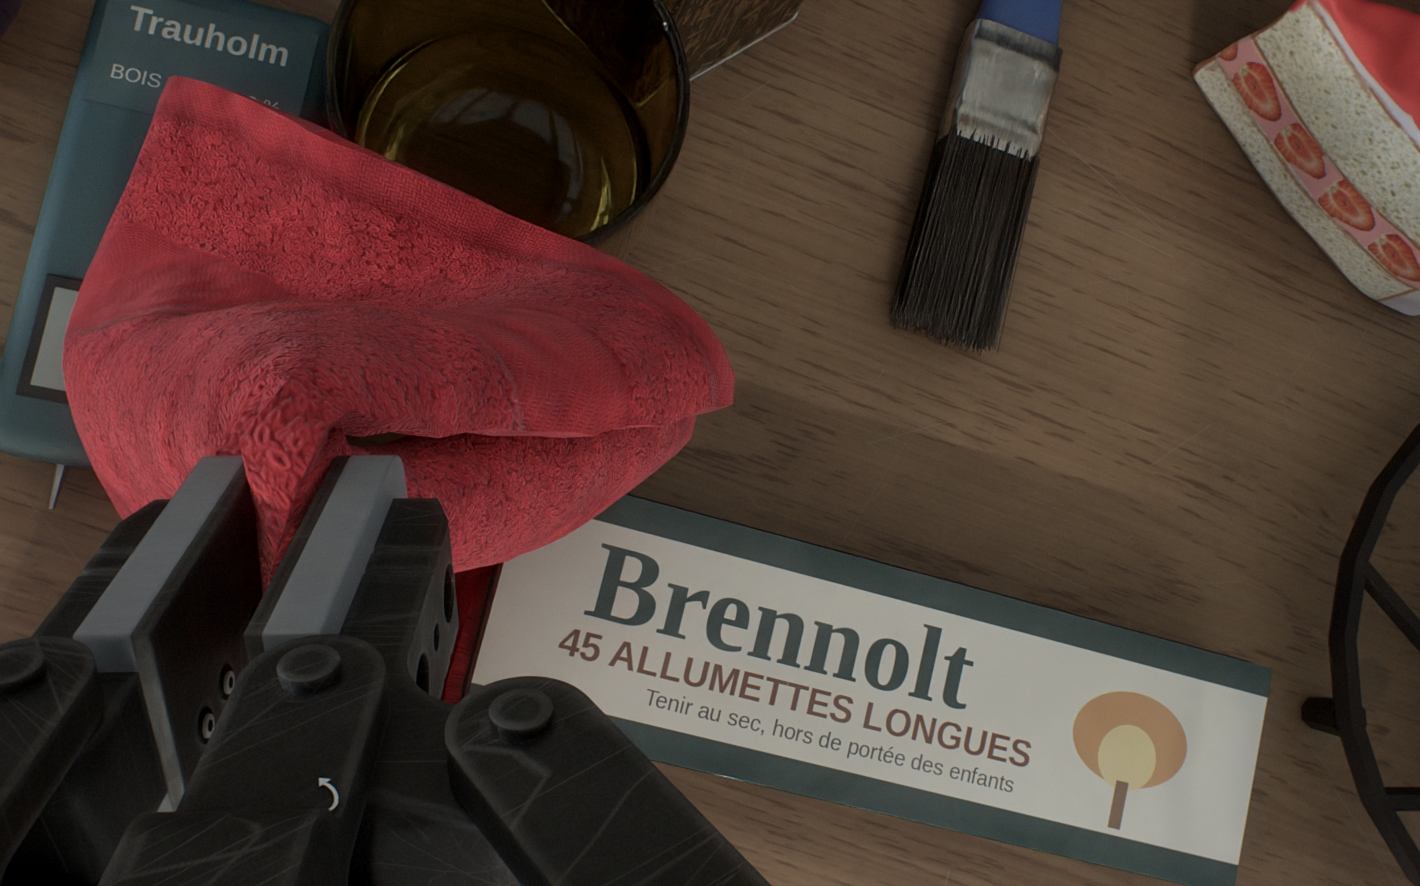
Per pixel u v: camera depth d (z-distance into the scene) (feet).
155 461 0.614
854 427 1.171
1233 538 1.238
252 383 0.482
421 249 0.820
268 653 0.345
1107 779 1.081
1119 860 1.076
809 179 1.187
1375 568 1.266
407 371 0.523
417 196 0.812
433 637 0.413
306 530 0.410
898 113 1.212
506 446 0.648
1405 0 1.344
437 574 0.420
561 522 0.742
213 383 0.509
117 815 0.352
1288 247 1.284
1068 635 1.087
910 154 1.210
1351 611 1.179
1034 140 1.188
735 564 1.035
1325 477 1.265
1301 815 1.222
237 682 0.334
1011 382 1.207
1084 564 1.203
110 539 0.429
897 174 1.205
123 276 0.861
